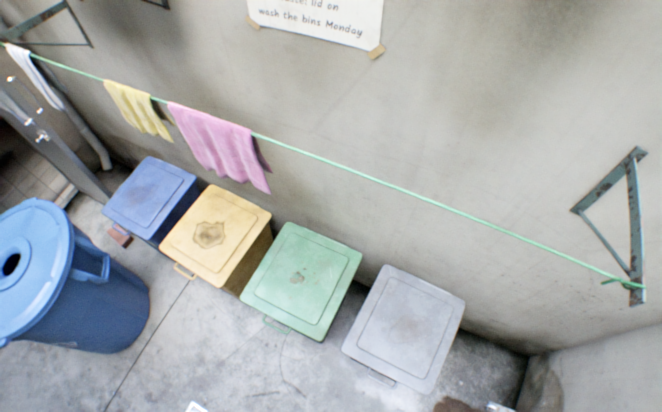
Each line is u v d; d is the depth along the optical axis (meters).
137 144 1.894
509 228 0.903
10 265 1.344
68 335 1.254
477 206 0.898
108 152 2.453
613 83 0.447
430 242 1.186
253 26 0.737
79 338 1.330
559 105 0.540
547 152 0.637
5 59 1.480
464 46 0.550
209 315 1.856
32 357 1.651
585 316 1.066
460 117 0.687
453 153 0.784
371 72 0.704
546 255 0.911
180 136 1.477
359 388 1.648
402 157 0.888
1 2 1.210
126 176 2.409
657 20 0.349
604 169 0.585
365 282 1.918
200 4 0.745
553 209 0.755
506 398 1.582
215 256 1.405
